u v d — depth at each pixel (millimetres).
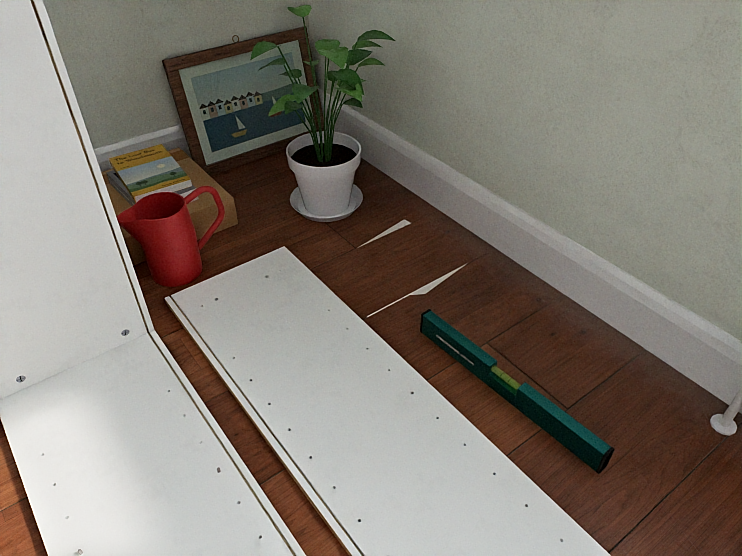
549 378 1065
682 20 847
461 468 912
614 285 1118
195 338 1119
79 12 1282
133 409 997
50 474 906
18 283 924
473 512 859
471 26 1166
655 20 877
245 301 1195
